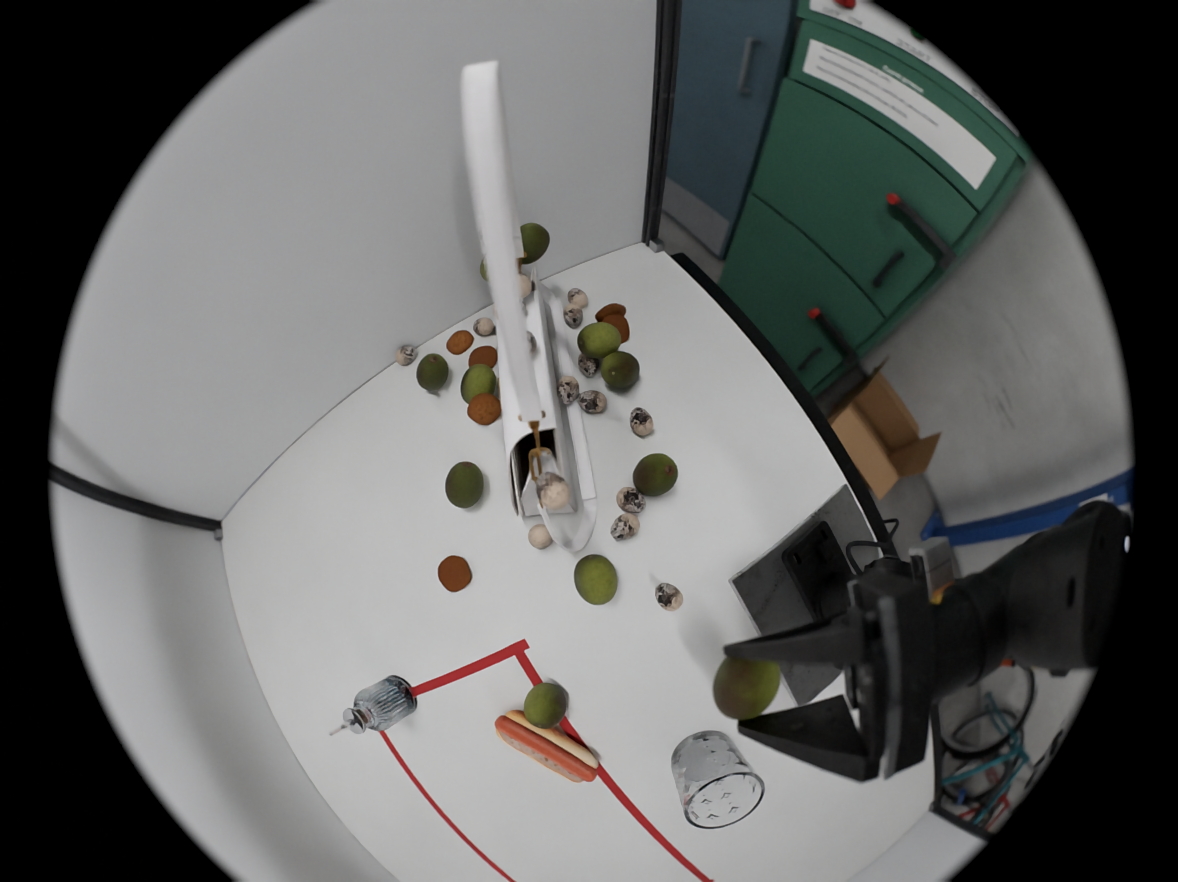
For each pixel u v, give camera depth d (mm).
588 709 309
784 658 130
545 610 340
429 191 239
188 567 261
